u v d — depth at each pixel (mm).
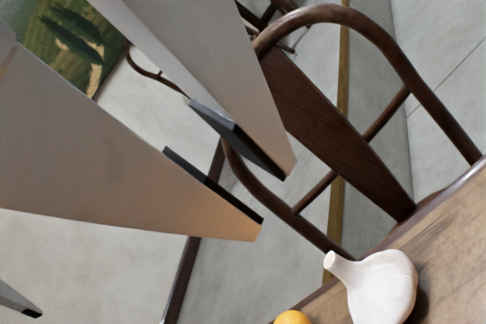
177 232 104
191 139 2881
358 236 1275
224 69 97
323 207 1360
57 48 2549
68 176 75
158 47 87
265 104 113
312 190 868
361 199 1374
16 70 61
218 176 2832
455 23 1821
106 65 2717
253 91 107
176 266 2353
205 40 89
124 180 86
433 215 321
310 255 1287
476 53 1580
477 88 1488
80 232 2124
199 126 2981
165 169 94
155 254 2317
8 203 67
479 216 273
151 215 95
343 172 820
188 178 100
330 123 782
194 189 103
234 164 874
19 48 60
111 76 2753
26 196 70
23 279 1826
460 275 265
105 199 84
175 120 2884
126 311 2059
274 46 748
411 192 1584
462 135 700
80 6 2839
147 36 84
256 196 894
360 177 813
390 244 355
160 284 2243
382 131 1680
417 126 1770
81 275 2015
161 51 89
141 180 90
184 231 106
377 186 810
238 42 97
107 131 79
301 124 801
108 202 85
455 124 697
